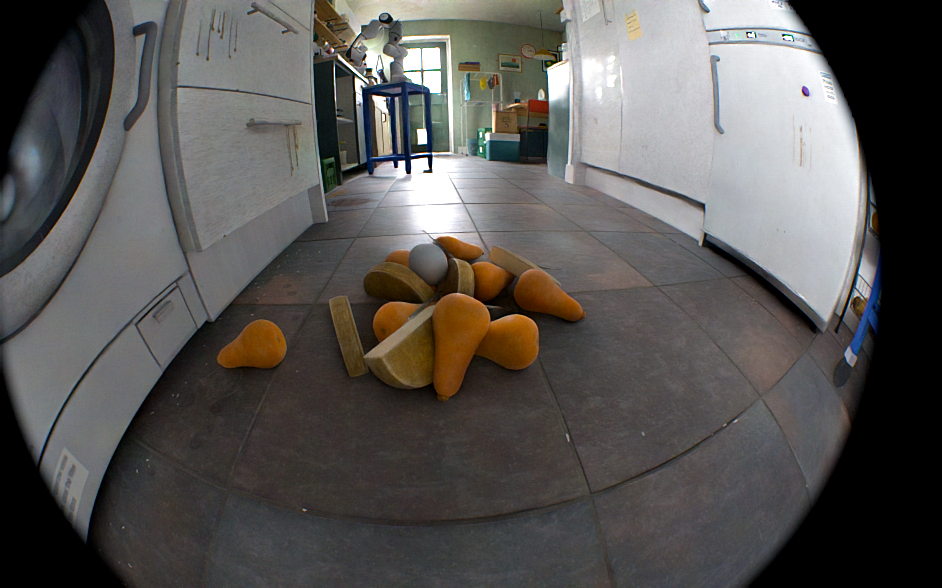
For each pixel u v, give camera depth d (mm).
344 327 326
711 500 105
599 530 137
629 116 969
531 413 269
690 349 308
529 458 220
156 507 102
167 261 303
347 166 1880
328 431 253
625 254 633
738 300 392
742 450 130
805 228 209
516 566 124
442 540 154
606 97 1102
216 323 416
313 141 802
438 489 199
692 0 288
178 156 276
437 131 4245
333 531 154
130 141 188
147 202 249
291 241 778
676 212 845
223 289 459
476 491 195
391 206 1103
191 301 360
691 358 291
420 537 156
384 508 181
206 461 185
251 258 568
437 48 3559
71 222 94
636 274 534
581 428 241
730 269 529
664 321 379
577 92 1348
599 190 1439
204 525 116
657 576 66
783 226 292
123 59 94
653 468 173
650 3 500
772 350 233
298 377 321
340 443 241
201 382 288
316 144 824
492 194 1262
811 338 185
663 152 812
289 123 564
